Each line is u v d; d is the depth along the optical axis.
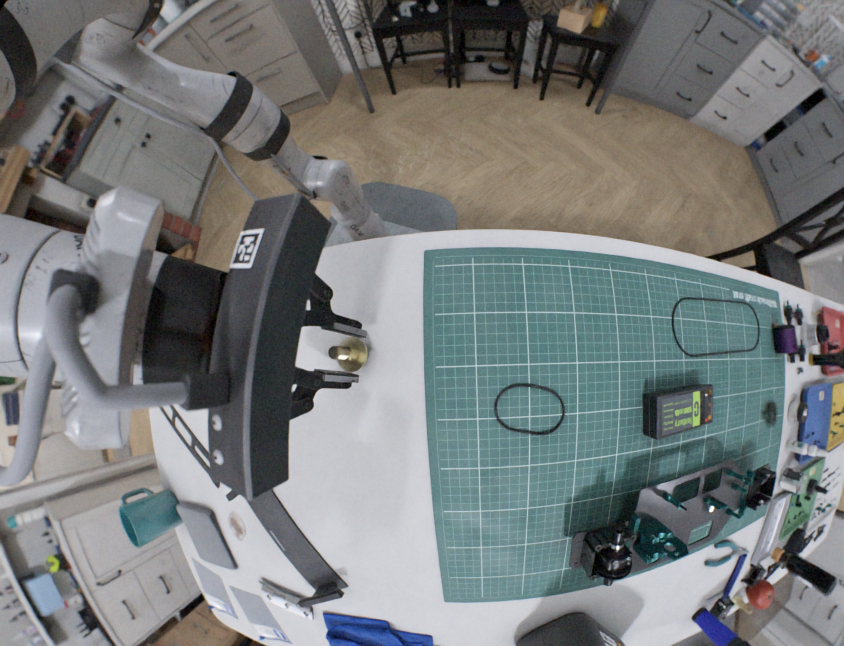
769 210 0.966
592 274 0.223
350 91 0.966
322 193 0.359
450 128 0.966
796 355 0.226
